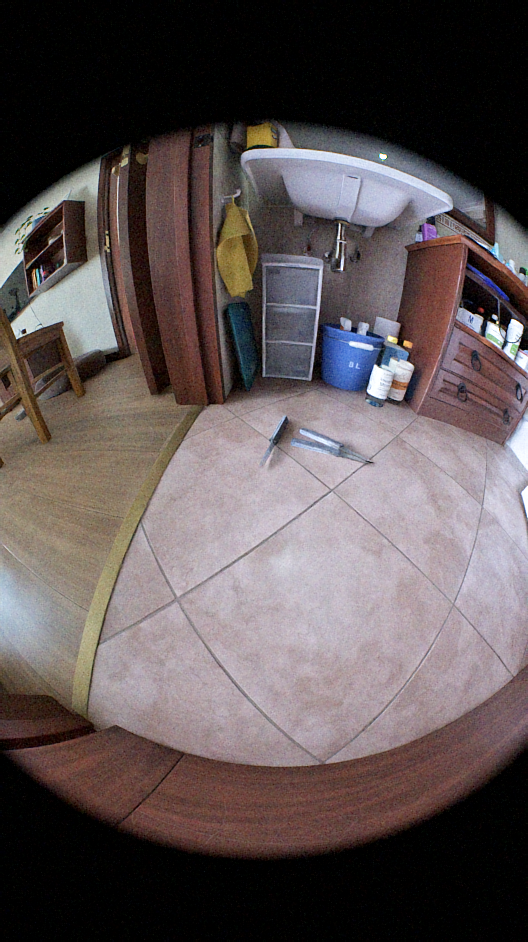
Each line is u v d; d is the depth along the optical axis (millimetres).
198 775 68
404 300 518
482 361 367
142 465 438
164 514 356
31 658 133
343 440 492
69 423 620
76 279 599
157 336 551
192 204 136
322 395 650
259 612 257
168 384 709
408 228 232
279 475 415
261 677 199
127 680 173
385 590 267
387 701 155
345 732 134
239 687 189
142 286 373
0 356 224
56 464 457
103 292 778
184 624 241
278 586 281
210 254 261
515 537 285
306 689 186
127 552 305
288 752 121
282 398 625
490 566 257
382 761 71
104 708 130
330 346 602
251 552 315
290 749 124
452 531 322
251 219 360
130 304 390
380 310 624
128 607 247
